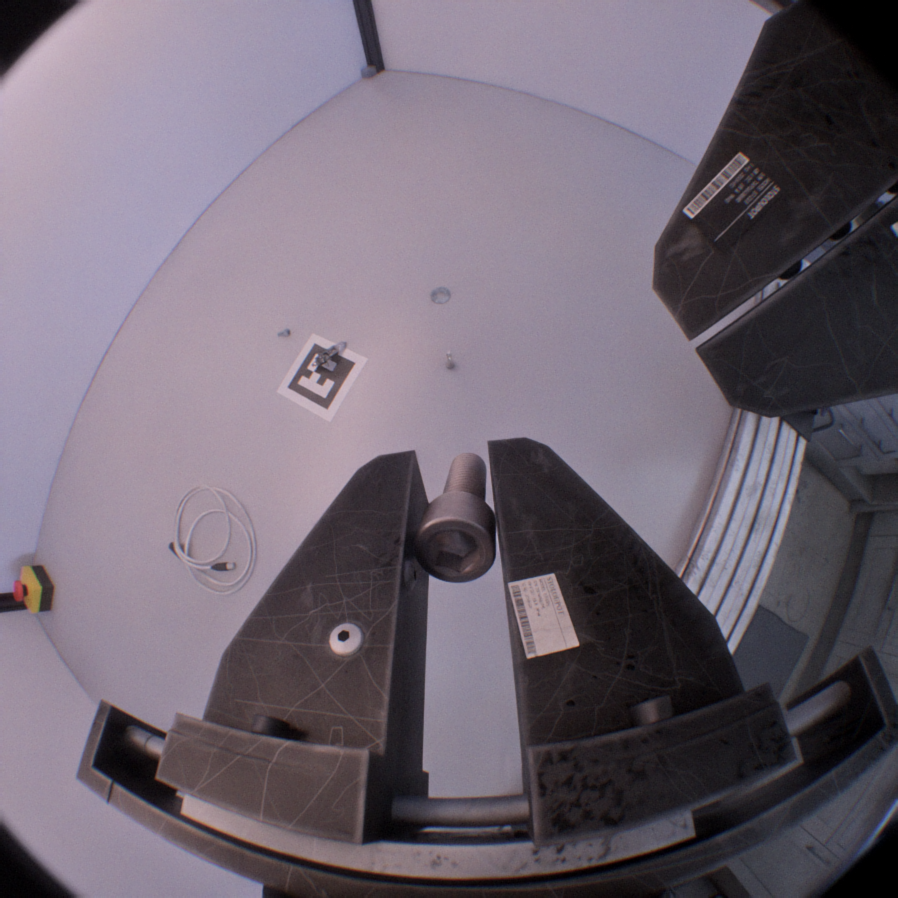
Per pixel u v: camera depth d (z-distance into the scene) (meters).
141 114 0.262
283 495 0.407
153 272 0.483
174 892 0.139
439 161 0.485
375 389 0.422
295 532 0.399
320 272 0.456
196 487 0.410
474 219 0.458
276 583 0.066
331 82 0.516
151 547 0.405
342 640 0.053
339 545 0.072
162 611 0.389
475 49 0.451
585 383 0.410
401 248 0.455
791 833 0.424
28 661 0.296
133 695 0.366
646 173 0.469
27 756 0.152
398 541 0.071
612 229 0.447
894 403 0.567
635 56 0.327
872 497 0.975
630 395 0.405
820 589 1.087
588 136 0.489
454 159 0.485
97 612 0.391
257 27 0.285
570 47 0.371
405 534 0.072
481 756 0.342
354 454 0.410
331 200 0.482
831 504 1.151
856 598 0.895
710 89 0.305
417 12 0.384
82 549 0.410
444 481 0.400
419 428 0.411
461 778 0.337
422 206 0.467
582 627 0.050
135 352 0.461
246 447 0.419
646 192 0.460
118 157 0.282
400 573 0.064
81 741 0.269
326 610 0.060
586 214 0.453
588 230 0.447
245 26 0.267
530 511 0.072
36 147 0.146
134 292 0.467
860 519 1.096
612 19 0.274
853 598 0.914
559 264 0.439
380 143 0.504
